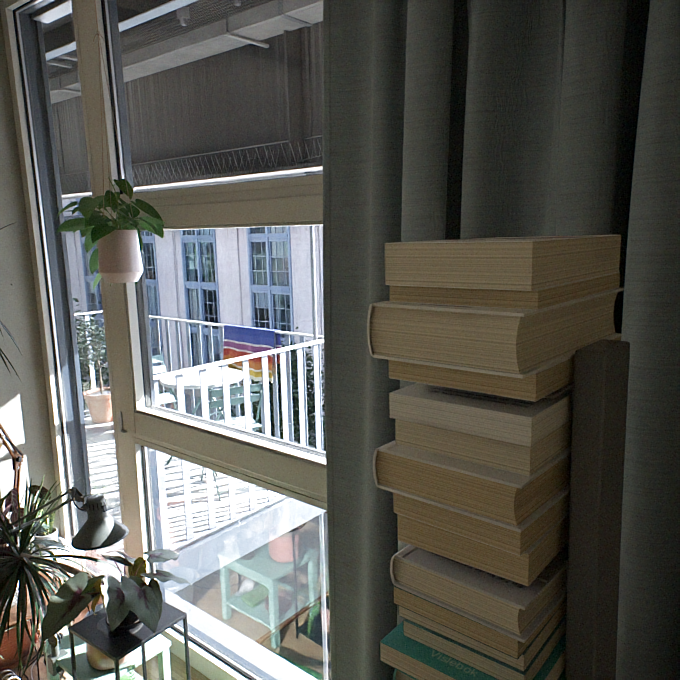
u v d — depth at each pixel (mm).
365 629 1560
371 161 1435
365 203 1488
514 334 454
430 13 1195
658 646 1038
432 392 547
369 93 1442
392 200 1381
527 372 459
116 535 2101
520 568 505
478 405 503
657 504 1009
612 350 507
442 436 530
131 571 2085
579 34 1024
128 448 2823
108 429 6208
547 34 1156
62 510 3352
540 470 495
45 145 3169
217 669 2603
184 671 2706
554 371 493
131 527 2907
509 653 513
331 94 1489
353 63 1461
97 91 2555
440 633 566
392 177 1375
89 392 6525
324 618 5035
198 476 4931
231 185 2117
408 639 583
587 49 1021
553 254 478
